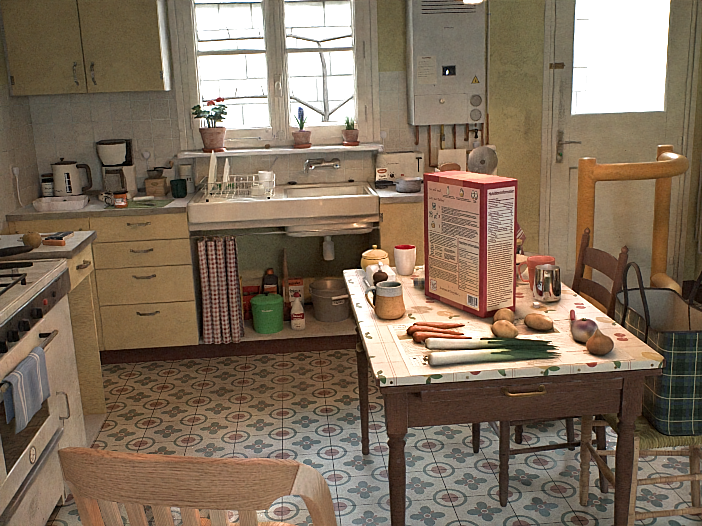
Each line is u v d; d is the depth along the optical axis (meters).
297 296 4.133
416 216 3.989
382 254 2.798
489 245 2.226
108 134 4.311
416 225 4.000
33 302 2.409
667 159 3.770
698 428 2.123
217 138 4.175
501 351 1.932
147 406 3.542
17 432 2.079
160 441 3.190
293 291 4.517
